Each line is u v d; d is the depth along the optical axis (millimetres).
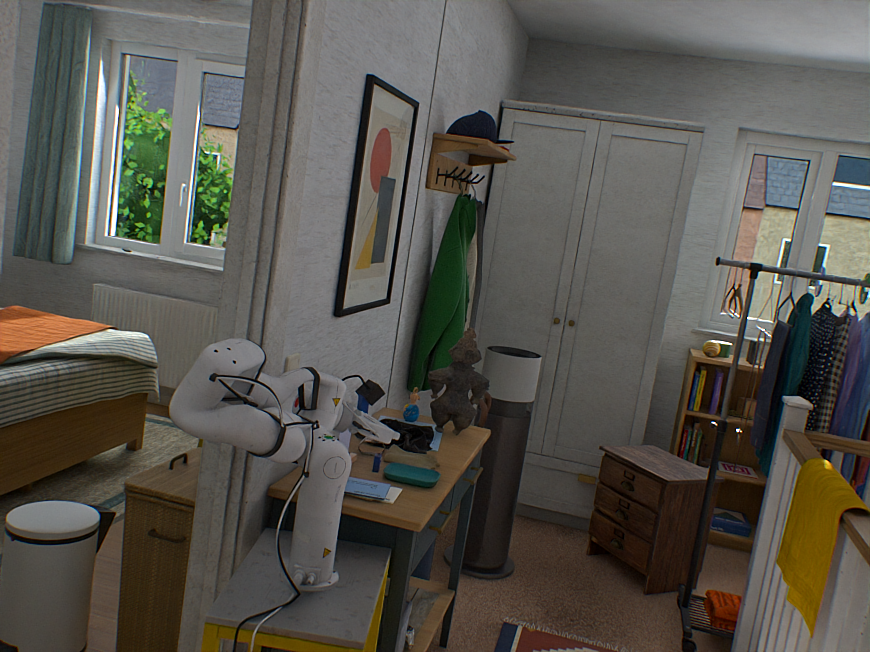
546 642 3222
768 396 3265
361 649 1642
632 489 3855
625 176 4165
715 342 4445
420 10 2691
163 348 5375
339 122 2188
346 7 2096
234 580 1806
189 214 5453
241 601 1724
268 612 1690
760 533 3056
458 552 3023
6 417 3519
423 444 2627
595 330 4282
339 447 1792
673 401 4785
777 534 2915
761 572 3070
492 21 3749
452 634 3182
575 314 4289
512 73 4455
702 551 3901
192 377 1683
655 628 3487
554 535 4315
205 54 5300
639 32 4207
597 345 4288
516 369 3587
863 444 2948
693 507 3813
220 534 2012
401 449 2518
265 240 1916
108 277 5518
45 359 3846
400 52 2571
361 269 2548
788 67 4462
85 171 5469
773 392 3325
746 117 4534
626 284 4222
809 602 2265
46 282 5626
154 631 2594
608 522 3980
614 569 4011
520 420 3641
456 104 3382
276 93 1866
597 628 3407
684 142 4080
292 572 1833
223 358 1677
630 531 3882
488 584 3644
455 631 3208
